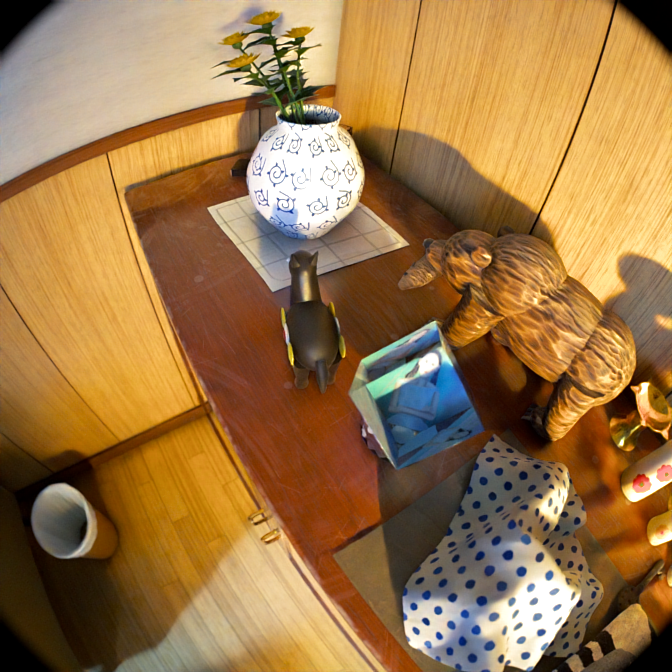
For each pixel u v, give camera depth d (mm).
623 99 295
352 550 320
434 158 620
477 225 609
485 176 547
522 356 373
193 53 526
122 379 1030
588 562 307
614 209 383
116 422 1144
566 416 348
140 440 1276
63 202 583
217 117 651
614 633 225
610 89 302
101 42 408
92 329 842
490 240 380
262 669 877
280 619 997
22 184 489
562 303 327
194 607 982
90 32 380
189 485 1242
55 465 1085
